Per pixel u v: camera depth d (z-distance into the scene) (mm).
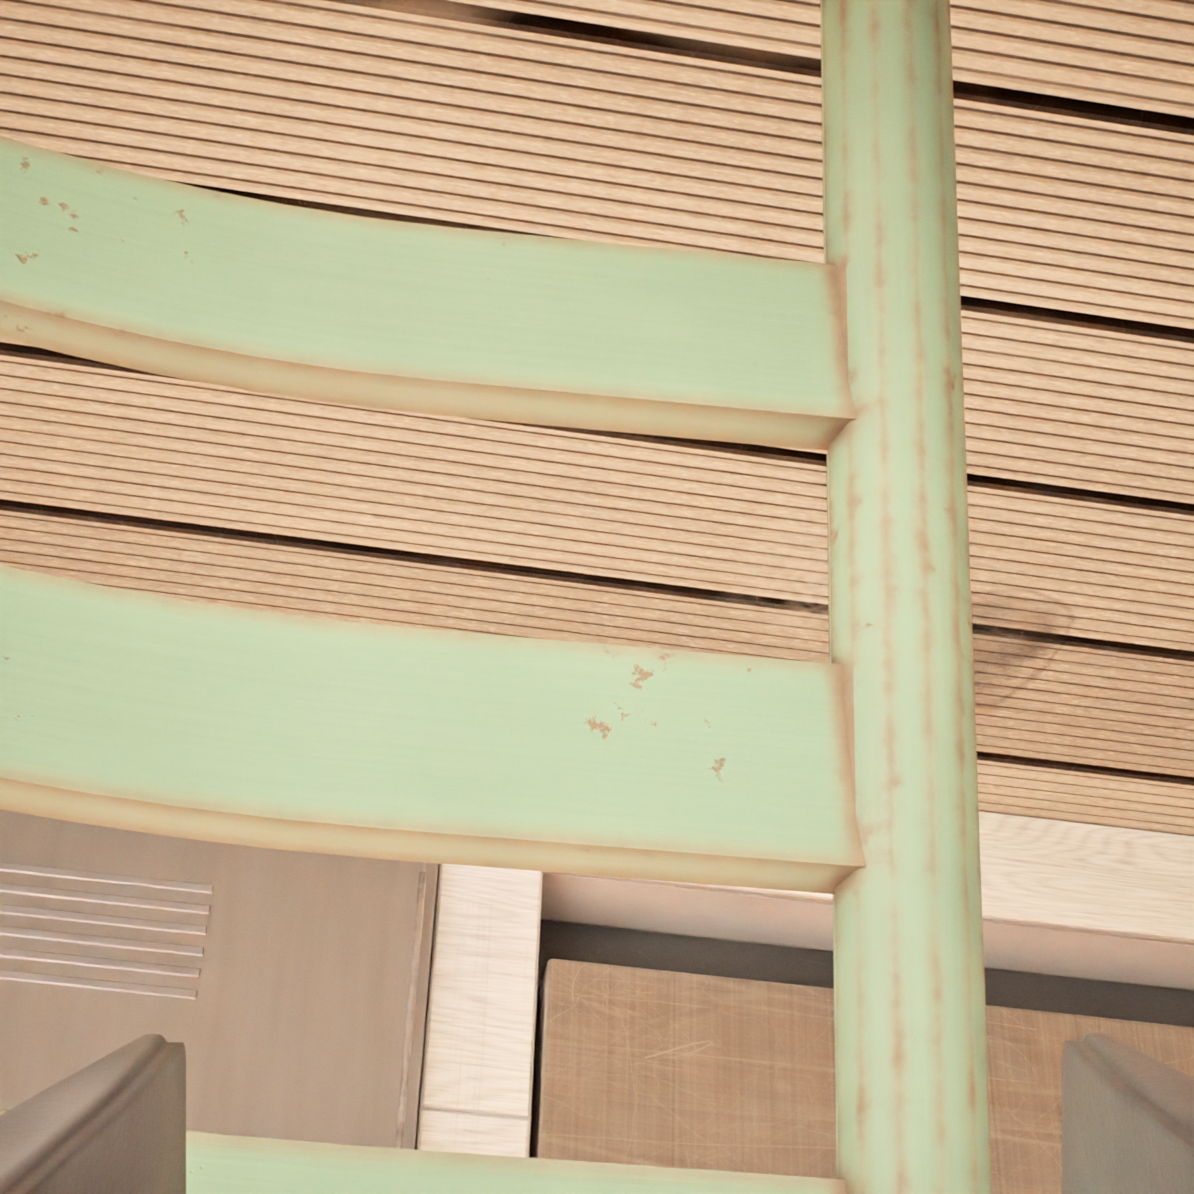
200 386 1430
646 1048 1602
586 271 544
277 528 1542
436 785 463
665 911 1739
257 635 480
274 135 1267
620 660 488
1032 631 1620
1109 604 1582
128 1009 1539
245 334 515
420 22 1203
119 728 458
